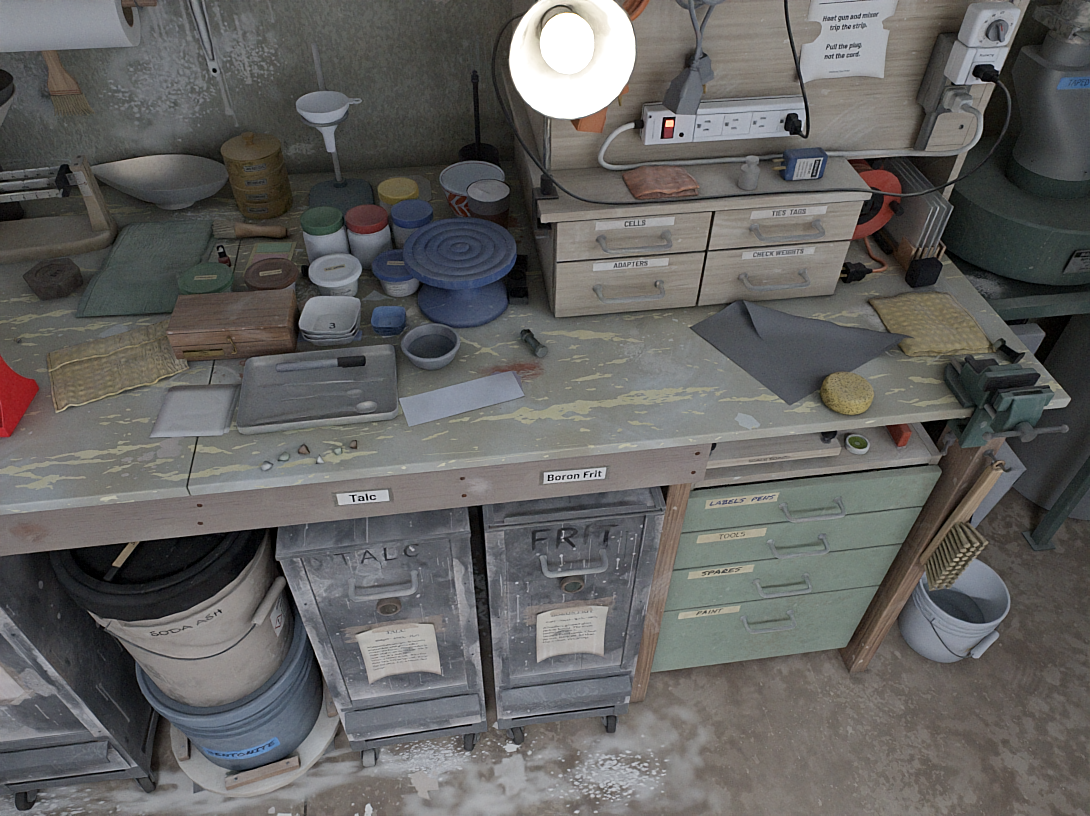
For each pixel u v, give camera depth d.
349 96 1.549
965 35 1.120
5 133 1.509
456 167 1.518
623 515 1.221
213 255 1.434
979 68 1.127
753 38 1.152
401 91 1.556
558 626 1.436
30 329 1.285
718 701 1.812
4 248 1.407
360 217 1.364
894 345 1.267
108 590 1.159
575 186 1.220
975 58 1.127
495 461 1.107
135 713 1.595
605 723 1.742
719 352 1.255
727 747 1.739
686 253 1.255
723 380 1.210
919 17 1.165
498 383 1.201
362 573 1.239
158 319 1.305
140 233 1.462
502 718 1.655
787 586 1.604
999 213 1.497
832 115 1.255
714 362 1.239
